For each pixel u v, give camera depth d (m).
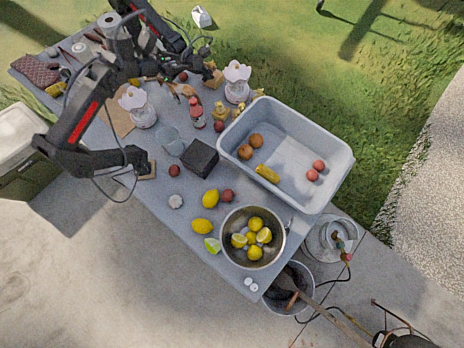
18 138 1.331
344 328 0.825
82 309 1.338
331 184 0.736
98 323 1.311
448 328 1.306
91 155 0.531
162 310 1.347
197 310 1.351
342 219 1.134
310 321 1.315
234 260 0.691
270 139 0.917
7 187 1.381
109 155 0.609
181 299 1.373
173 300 1.369
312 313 1.341
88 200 1.594
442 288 1.382
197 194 0.844
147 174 0.851
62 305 1.345
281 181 0.856
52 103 1.004
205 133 0.933
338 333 1.296
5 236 1.499
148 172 0.846
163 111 0.975
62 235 1.502
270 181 0.831
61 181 1.648
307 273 1.131
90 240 1.493
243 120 0.827
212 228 0.770
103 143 0.922
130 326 1.309
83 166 0.514
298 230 0.798
